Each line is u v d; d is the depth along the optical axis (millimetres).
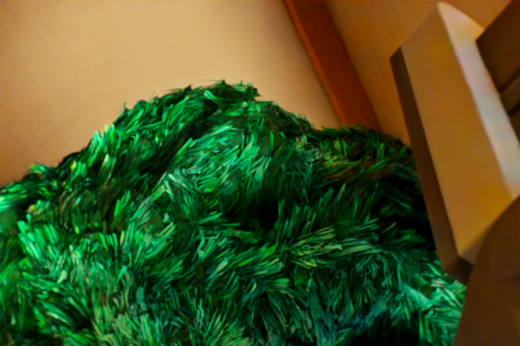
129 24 904
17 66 787
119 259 96
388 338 97
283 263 92
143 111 108
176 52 945
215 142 97
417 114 86
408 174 95
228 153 97
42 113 794
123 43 891
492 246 61
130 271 94
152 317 92
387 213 92
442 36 91
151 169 101
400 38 1145
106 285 97
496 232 64
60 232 101
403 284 91
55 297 100
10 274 104
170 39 944
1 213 108
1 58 776
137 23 913
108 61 869
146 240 95
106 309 95
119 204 97
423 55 92
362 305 92
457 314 91
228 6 1031
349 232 91
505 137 77
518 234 59
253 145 96
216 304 92
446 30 90
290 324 91
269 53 1067
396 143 106
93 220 98
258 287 92
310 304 92
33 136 781
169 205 95
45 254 100
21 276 104
